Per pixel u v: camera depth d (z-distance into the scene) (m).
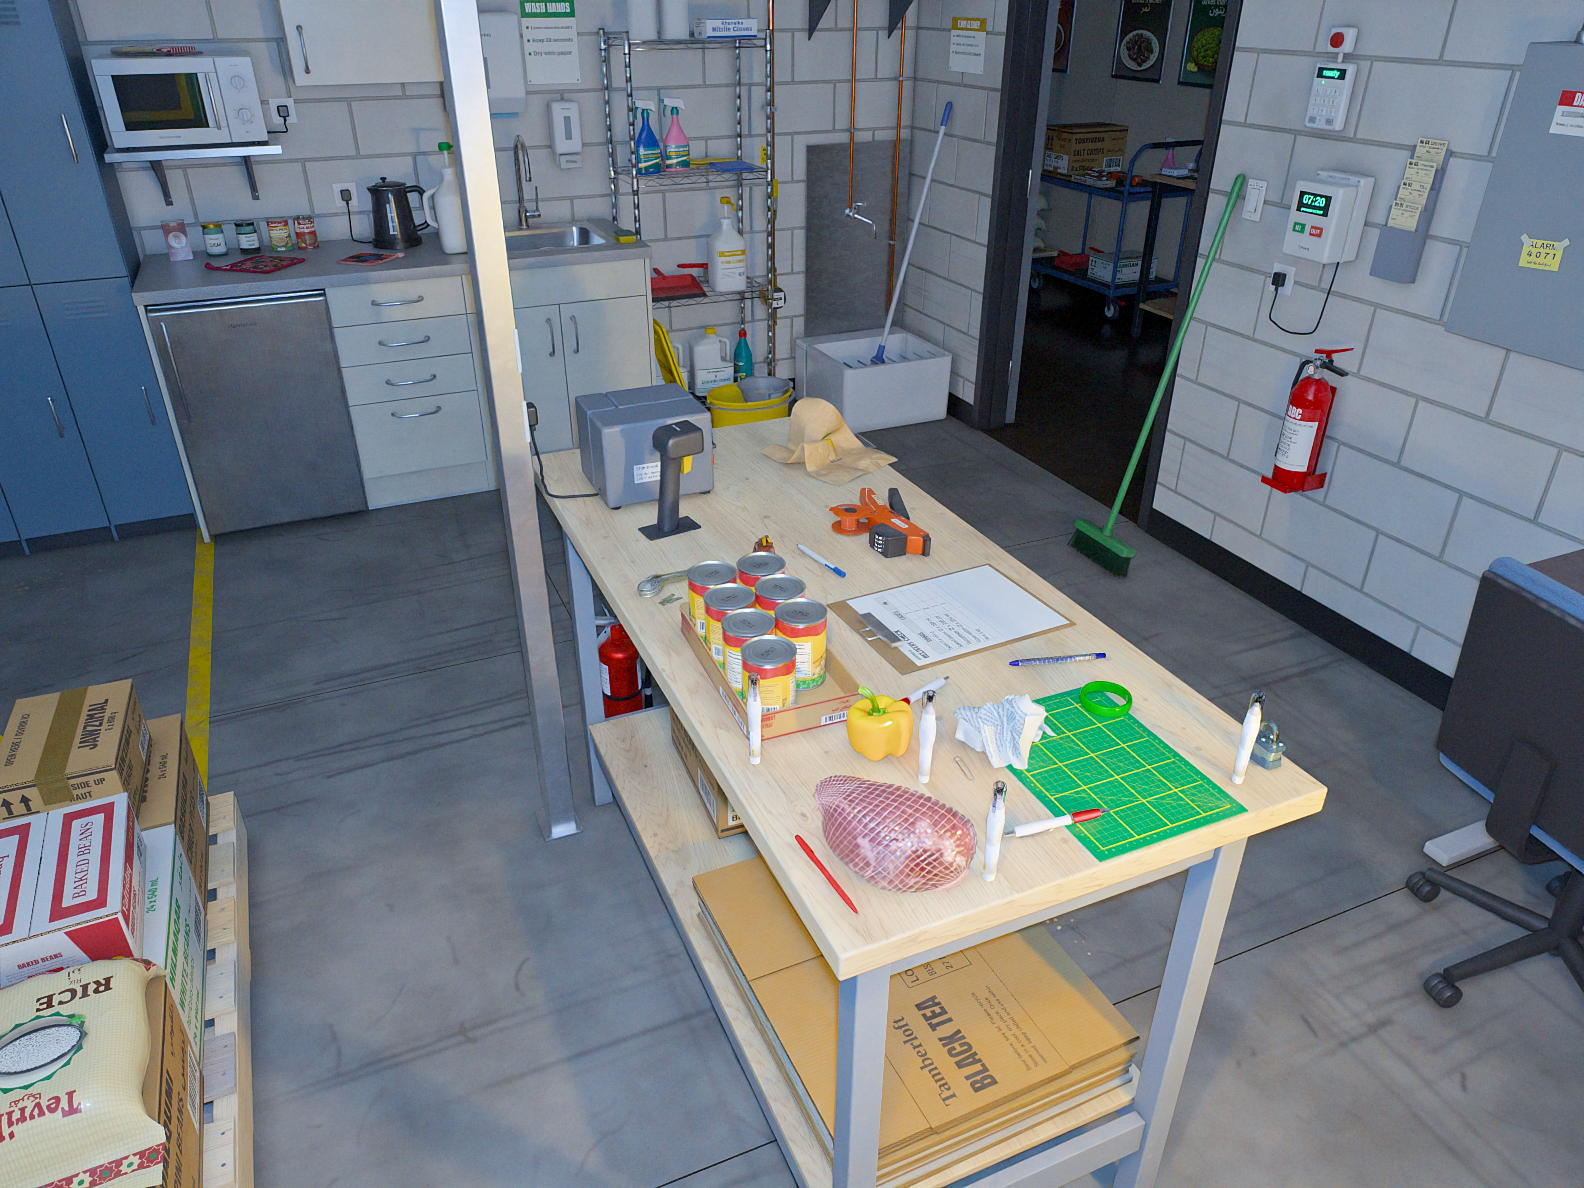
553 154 4.437
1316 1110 1.983
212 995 2.033
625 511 2.089
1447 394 2.879
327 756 2.894
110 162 3.534
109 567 3.830
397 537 4.034
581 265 4.091
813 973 1.812
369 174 4.204
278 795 2.755
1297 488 3.273
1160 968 2.269
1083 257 7.105
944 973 1.811
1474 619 1.970
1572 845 1.869
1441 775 2.818
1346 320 3.114
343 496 4.081
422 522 4.146
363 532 4.071
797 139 4.811
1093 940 2.335
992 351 4.827
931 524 2.038
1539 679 1.863
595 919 2.389
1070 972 1.813
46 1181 1.447
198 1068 1.858
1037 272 7.130
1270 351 3.382
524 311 4.083
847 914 1.186
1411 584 3.089
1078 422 5.077
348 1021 2.156
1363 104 2.942
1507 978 2.245
